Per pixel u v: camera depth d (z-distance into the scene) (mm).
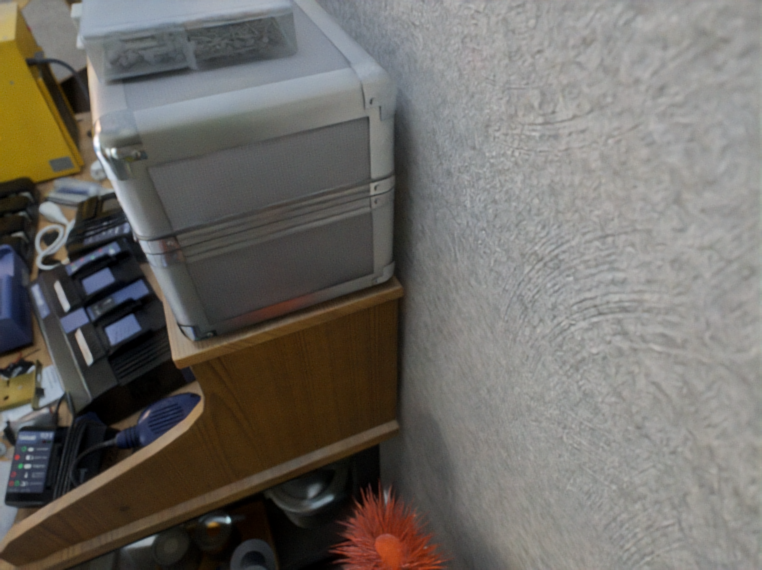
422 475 869
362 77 421
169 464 691
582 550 417
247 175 431
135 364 844
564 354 358
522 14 295
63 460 739
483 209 405
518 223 364
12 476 737
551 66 286
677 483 289
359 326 649
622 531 355
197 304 502
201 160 406
